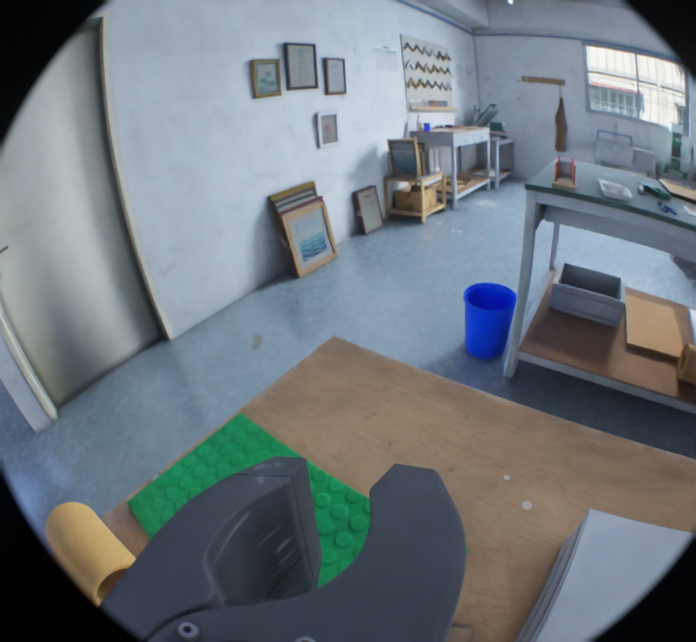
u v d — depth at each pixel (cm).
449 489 34.8
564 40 353.5
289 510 10.3
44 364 138.9
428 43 343.6
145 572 5.1
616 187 104.6
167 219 184.0
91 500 101.1
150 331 200.4
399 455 39.7
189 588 5.0
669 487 26.4
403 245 297.7
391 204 368.1
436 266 258.1
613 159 367.5
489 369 160.0
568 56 365.2
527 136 478.6
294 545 10.4
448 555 6.5
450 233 314.5
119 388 166.0
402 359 173.4
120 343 183.1
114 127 136.9
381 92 306.2
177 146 174.1
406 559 6.4
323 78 245.9
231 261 231.2
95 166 142.6
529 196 112.5
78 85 113.6
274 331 204.4
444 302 214.6
